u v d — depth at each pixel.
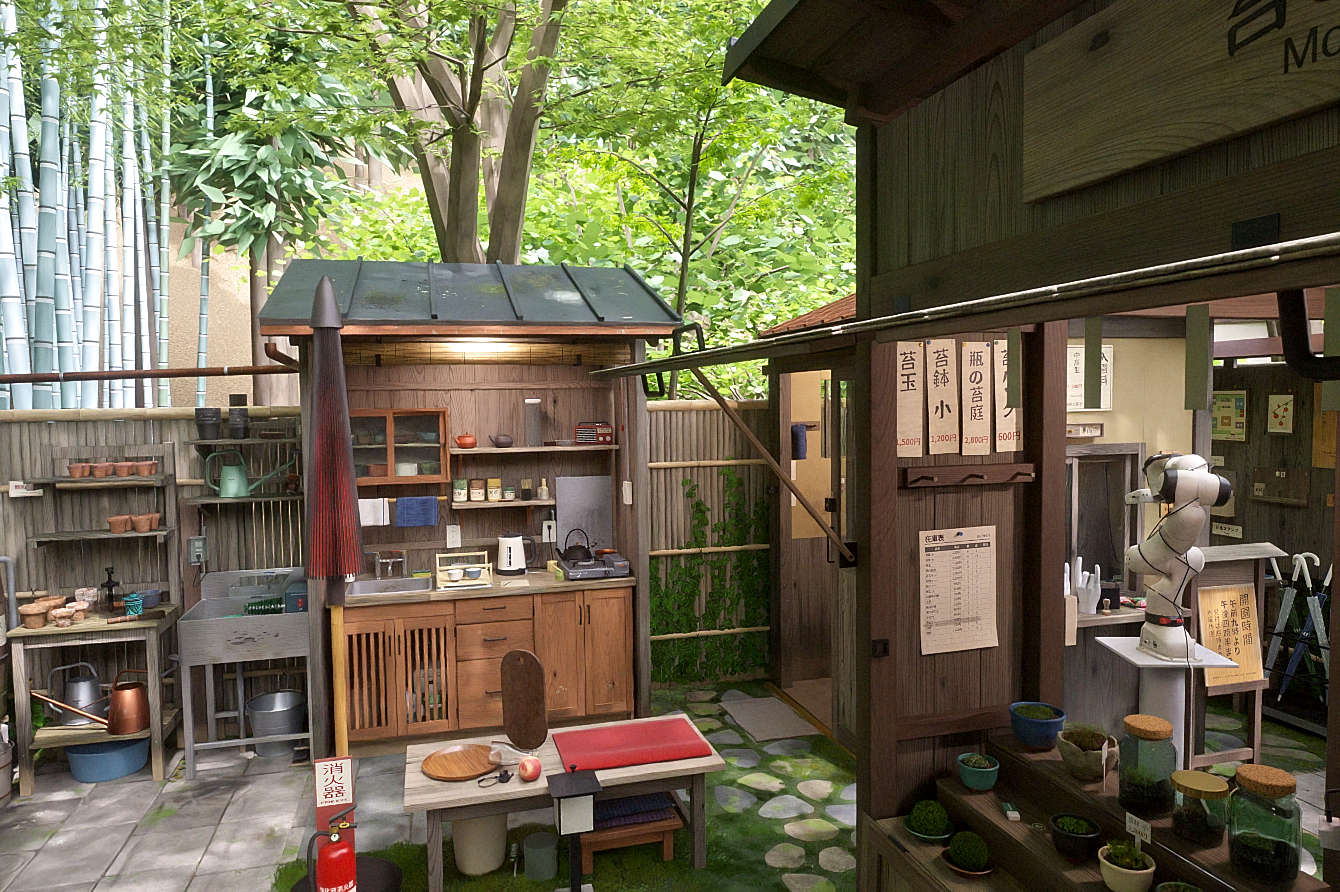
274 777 4.165
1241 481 5.105
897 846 1.839
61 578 4.458
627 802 3.349
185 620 4.213
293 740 4.448
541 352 4.267
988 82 1.520
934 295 1.672
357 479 4.488
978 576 2.085
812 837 3.523
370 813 3.786
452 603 4.405
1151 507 3.825
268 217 15.151
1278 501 4.855
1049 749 1.928
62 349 8.624
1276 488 4.885
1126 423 3.765
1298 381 4.754
